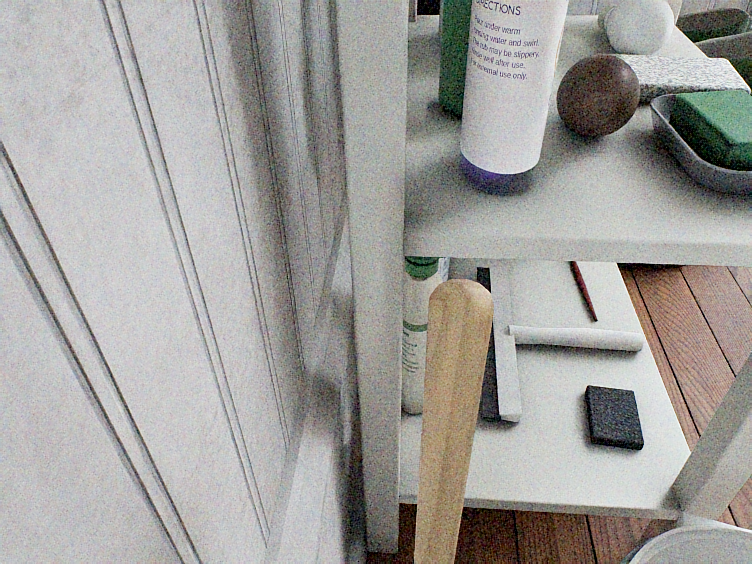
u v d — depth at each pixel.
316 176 0.467
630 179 0.404
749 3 0.968
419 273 0.528
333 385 0.480
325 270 0.531
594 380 0.663
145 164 0.174
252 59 0.280
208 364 0.233
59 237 0.133
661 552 0.460
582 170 0.415
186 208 0.206
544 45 0.326
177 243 0.199
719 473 0.492
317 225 0.480
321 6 0.463
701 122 0.403
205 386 0.231
